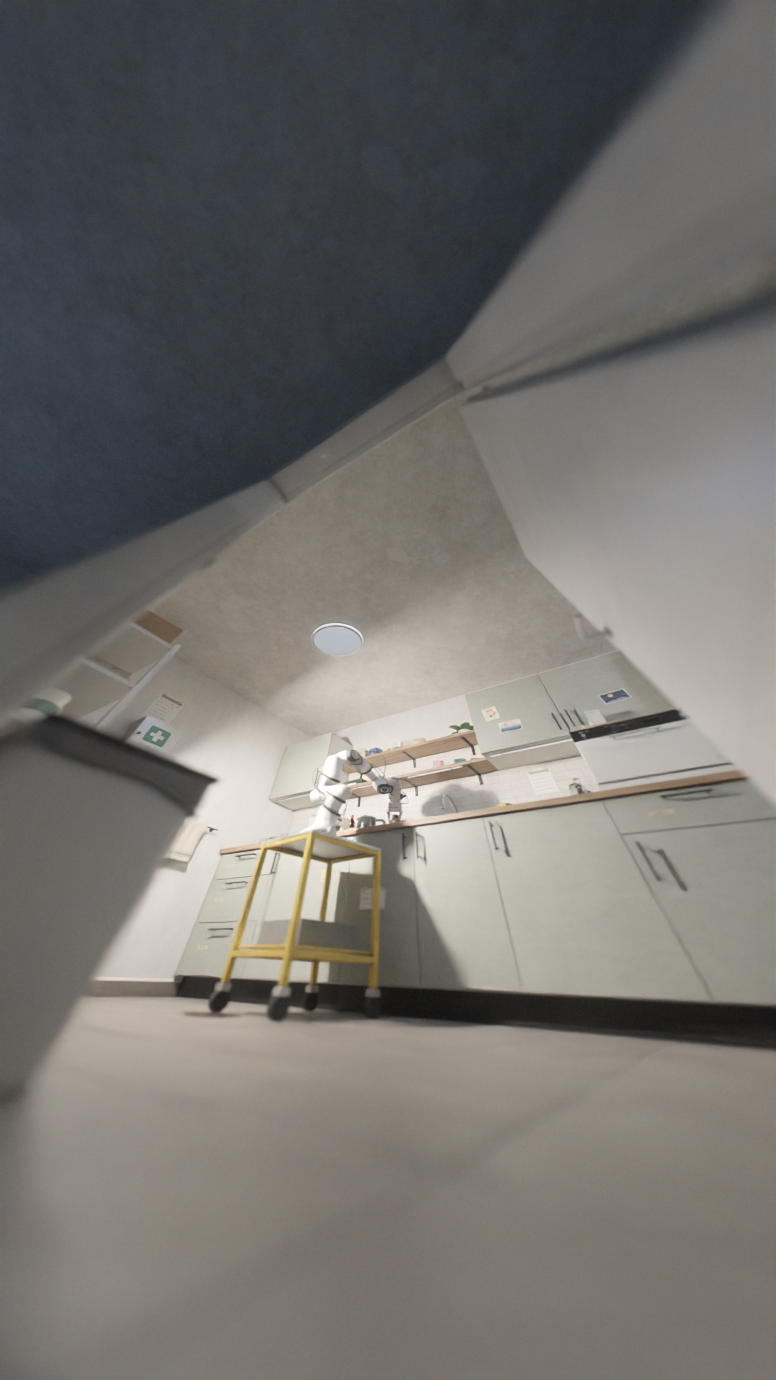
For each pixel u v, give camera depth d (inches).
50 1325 5.68
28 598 20.57
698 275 12.30
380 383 65.16
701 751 62.07
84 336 61.62
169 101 44.69
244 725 133.81
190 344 61.95
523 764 98.75
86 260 54.98
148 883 23.24
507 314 25.08
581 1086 20.83
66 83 44.00
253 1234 7.87
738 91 8.36
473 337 33.95
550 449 28.41
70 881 20.23
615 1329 6.03
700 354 11.75
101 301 58.31
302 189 49.36
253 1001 68.90
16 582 94.89
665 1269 7.38
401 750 117.19
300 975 66.01
